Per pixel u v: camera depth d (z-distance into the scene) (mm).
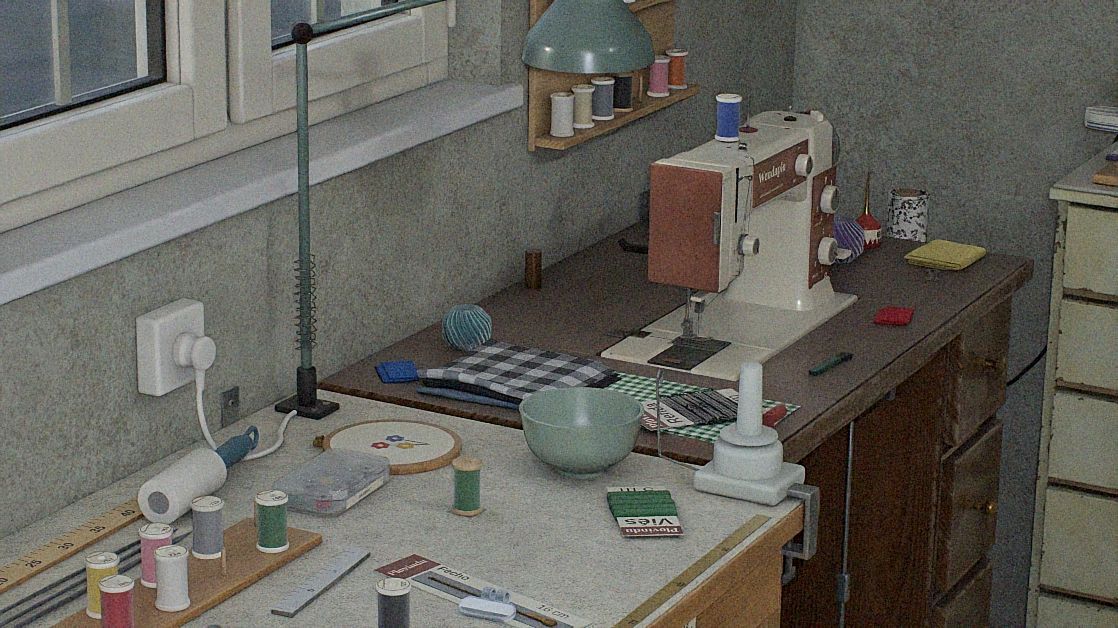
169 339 2653
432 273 3175
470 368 2974
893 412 3401
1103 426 3569
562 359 3013
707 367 3027
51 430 2551
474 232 3253
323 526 2546
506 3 3233
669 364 3035
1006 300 3486
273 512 2442
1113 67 3843
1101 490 3617
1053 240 3959
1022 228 3979
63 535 2499
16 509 2522
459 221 3214
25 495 2531
